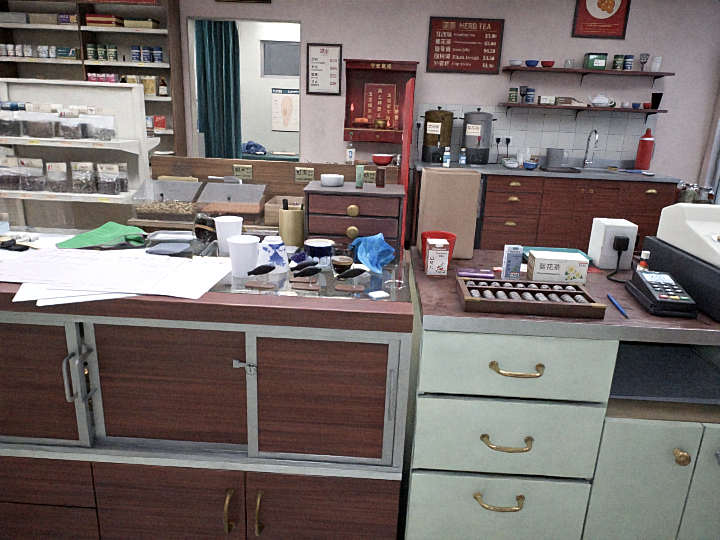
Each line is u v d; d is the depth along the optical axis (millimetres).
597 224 1535
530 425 1189
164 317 1148
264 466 1247
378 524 1280
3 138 2954
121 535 1320
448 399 1180
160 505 1290
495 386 1165
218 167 3215
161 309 1143
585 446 1199
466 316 1122
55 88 3120
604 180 4496
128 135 3180
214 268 1359
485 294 1191
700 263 1214
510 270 1364
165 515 1298
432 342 1142
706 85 4791
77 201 3308
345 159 5106
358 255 1352
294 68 9195
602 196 4542
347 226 1461
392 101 4899
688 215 1306
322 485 1255
